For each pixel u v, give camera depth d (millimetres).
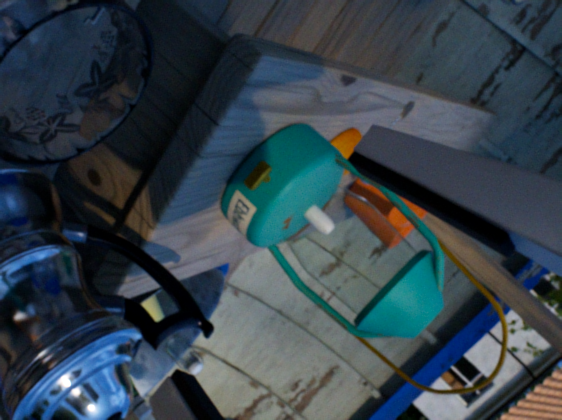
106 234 421
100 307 342
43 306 315
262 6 843
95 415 305
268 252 1875
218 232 566
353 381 1962
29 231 336
